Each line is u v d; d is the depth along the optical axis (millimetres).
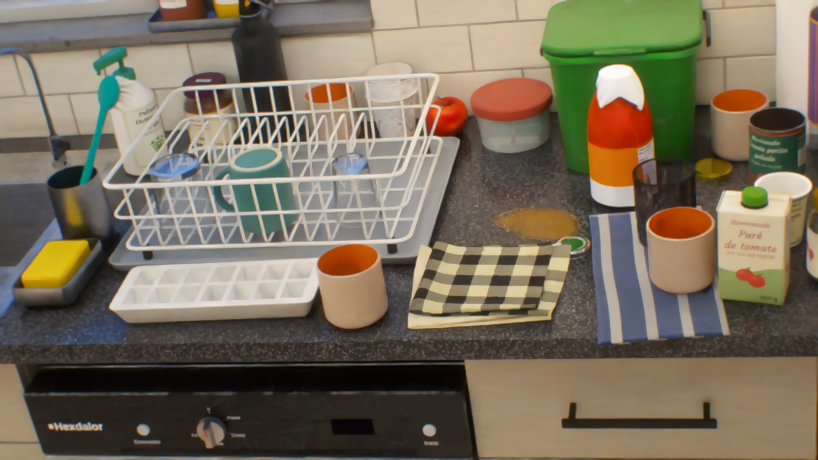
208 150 1927
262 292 1717
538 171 1944
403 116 2016
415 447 1708
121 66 2049
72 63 2209
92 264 1837
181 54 2166
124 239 1903
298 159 2078
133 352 1697
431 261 1734
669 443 1654
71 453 1818
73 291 1781
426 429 1685
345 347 1635
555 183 1905
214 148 2039
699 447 1649
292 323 1681
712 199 1807
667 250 1583
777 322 1545
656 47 1779
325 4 2147
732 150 1873
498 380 1649
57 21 2252
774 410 1602
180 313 1702
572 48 1803
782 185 1690
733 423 1622
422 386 1672
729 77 2027
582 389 1634
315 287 1686
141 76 2200
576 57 1808
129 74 2047
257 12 2030
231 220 1934
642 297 1621
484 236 1803
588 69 1820
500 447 1703
